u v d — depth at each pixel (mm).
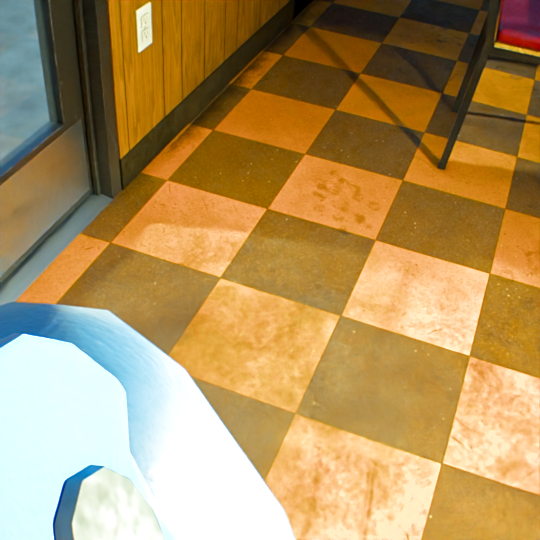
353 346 1605
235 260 1792
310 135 2262
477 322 1691
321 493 1322
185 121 2232
